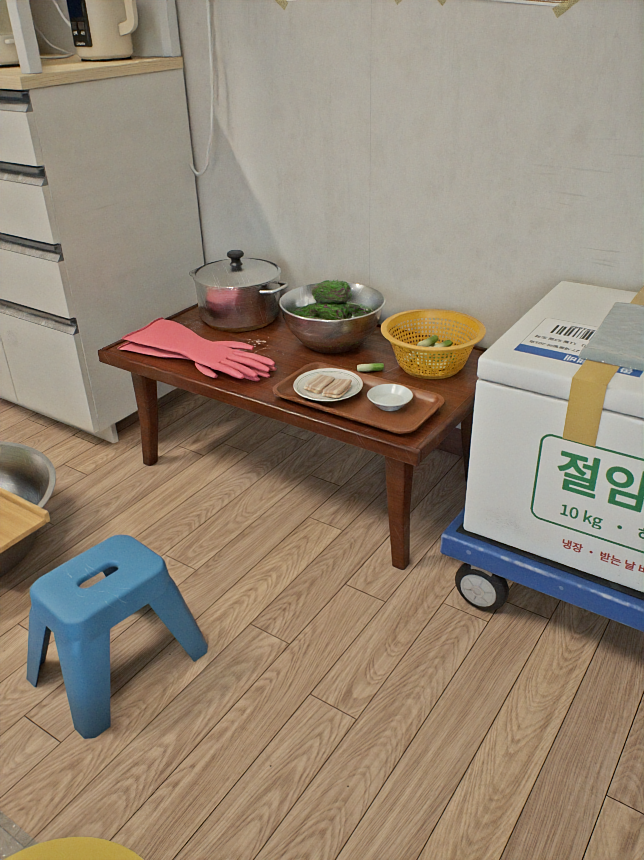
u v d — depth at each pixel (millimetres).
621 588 1157
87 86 1539
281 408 1394
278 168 1733
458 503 1637
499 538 1252
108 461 1822
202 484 1726
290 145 1687
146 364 1574
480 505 1243
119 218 1701
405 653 1274
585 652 1265
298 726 1154
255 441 1884
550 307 1281
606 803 1033
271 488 1705
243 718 1169
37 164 1494
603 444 1070
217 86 1729
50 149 1507
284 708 1184
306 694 1206
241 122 1736
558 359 1103
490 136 1423
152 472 1775
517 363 1096
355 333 1544
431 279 1633
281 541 1541
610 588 1162
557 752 1103
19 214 1598
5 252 1691
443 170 1507
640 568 1127
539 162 1393
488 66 1369
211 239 1952
